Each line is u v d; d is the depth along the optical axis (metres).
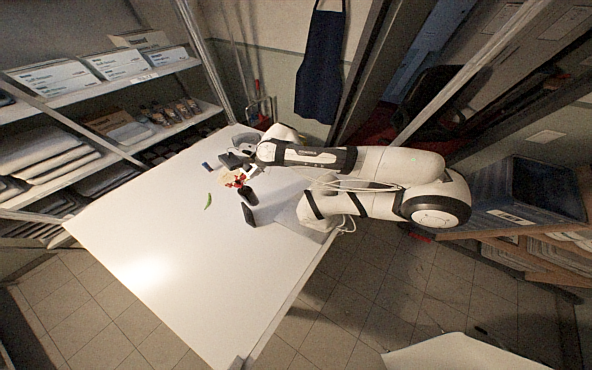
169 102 1.370
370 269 1.350
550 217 0.695
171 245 0.812
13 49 0.749
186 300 0.678
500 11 1.381
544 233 0.822
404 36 1.120
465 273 1.333
